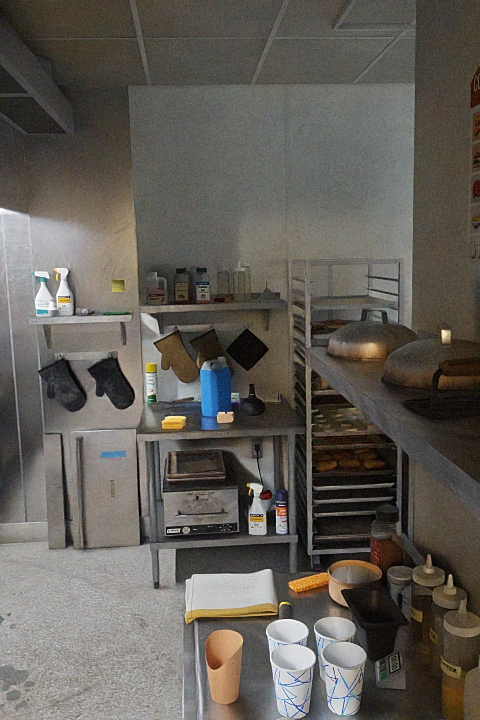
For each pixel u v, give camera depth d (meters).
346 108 4.139
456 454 0.836
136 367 4.283
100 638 3.277
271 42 3.264
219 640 1.423
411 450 0.953
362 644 1.535
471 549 1.514
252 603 1.728
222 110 4.085
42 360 4.231
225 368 3.882
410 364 1.224
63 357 4.234
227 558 4.099
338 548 3.777
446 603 1.369
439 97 1.602
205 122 4.088
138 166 4.097
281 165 4.162
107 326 4.230
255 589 1.803
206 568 3.976
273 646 1.411
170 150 4.097
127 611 3.519
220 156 4.125
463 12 1.451
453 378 1.186
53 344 4.221
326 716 1.331
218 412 3.770
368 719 1.319
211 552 4.187
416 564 1.767
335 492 3.905
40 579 3.894
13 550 4.290
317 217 4.227
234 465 4.434
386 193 4.238
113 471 4.295
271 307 3.984
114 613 3.503
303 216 4.220
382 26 3.046
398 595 1.678
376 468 3.805
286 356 4.349
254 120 4.108
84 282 4.177
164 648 3.180
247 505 4.211
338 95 4.123
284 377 4.369
